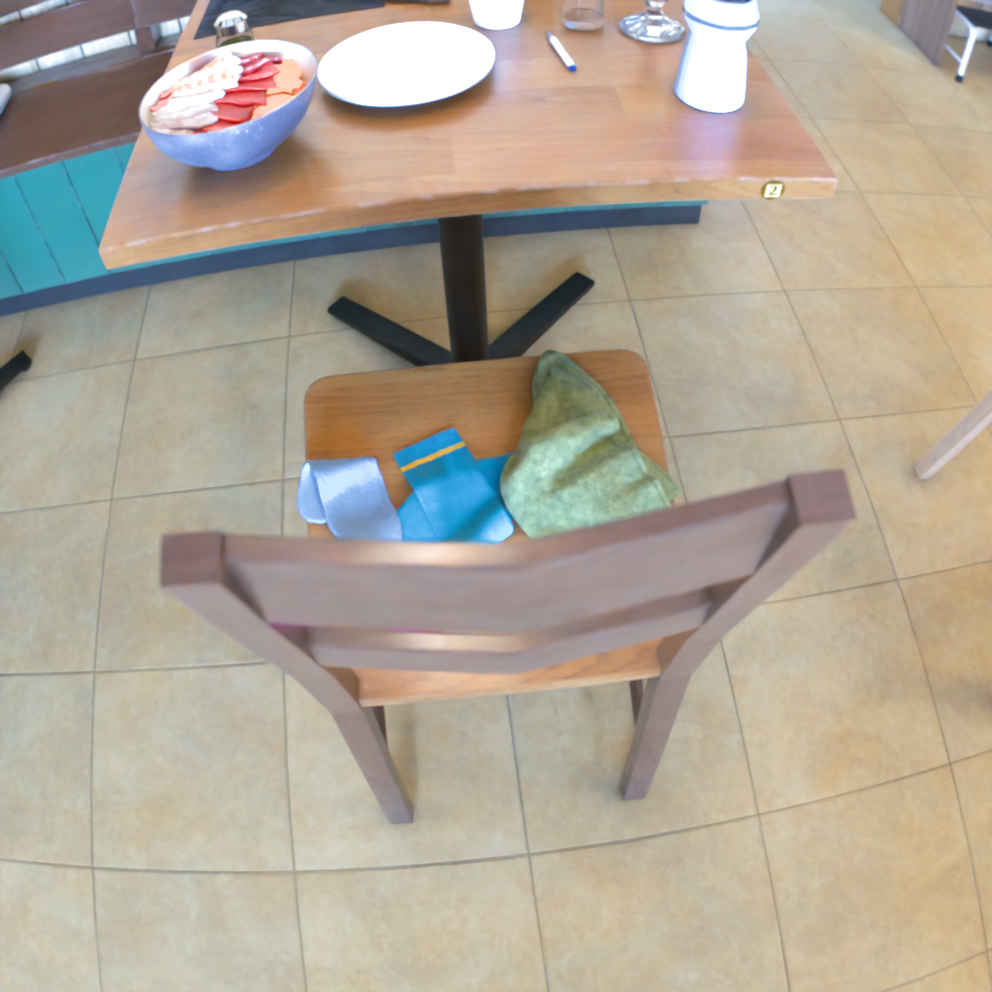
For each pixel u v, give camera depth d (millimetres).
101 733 1167
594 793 1132
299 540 401
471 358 1381
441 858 1082
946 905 999
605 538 400
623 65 826
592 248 1717
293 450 1451
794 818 1098
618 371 954
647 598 466
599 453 863
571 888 1056
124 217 705
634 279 1666
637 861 1075
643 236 1738
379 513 849
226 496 1402
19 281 1560
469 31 836
